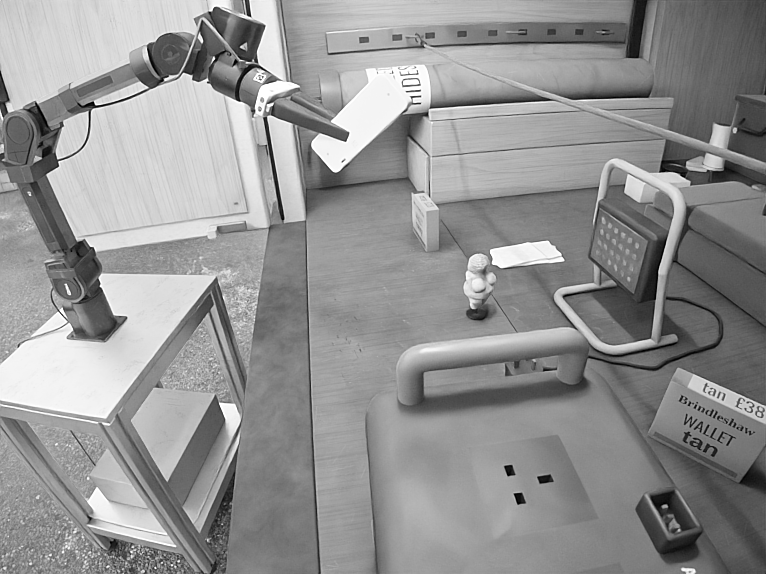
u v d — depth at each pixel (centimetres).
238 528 48.5
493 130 117.4
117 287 95.9
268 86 59.2
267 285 95.1
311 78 127.5
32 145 59.5
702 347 66.8
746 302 72.8
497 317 79.2
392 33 123.6
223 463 103.4
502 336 34.2
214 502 94.8
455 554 24.9
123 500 91.3
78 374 70.8
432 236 100.0
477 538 25.6
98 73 57.6
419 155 126.5
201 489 96.0
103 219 109.0
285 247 110.3
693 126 153.2
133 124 98.7
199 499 93.8
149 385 73.6
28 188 64.2
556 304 81.3
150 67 57.7
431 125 114.3
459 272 93.4
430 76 112.2
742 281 73.2
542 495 27.7
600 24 129.8
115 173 103.7
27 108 58.1
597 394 34.8
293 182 120.0
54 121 59.9
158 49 55.9
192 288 93.4
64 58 88.3
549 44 132.3
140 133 100.1
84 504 88.5
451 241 105.8
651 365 65.5
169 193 108.7
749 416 43.1
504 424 33.1
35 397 66.1
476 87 114.0
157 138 101.4
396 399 36.1
